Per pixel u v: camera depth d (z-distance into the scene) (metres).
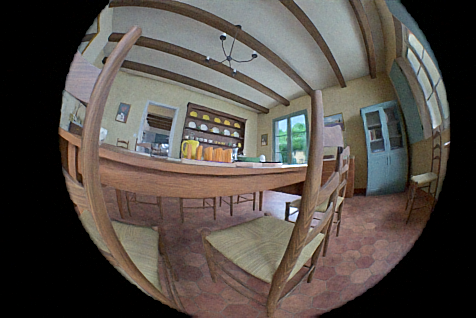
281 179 0.871
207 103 3.599
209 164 0.548
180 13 0.899
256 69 2.513
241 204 1.883
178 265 0.308
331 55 1.628
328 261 0.375
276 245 0.314
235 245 0.310
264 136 4.428
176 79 2.463
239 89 3.342
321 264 0.370
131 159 0.262
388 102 1.281
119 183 0.235
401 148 0.994
